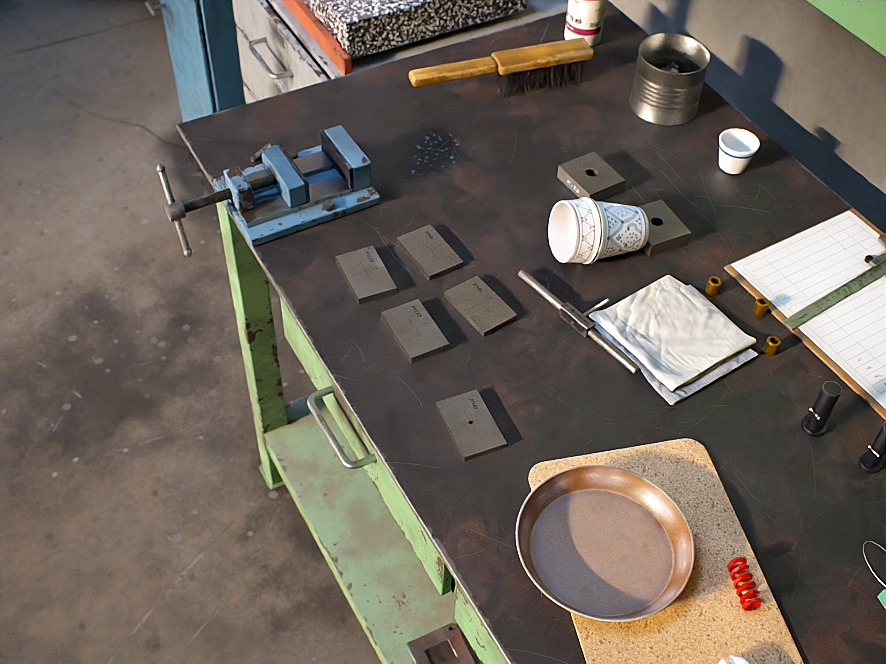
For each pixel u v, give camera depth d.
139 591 1.951
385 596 1.763
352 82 1.585
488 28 1.853
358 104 1.549
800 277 1.331
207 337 2.365
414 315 1.263
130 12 3.222
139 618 1.916
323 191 1.386
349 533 1.840
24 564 1.980
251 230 1.345
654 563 1.054
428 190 1.428
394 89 1.576
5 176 2.705
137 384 2.272
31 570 1.972
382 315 1.263
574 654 0.996
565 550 1.060
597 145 1.502
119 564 1.987
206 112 2.448
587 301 1.300
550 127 1.526
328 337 1.249
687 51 1.547
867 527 1.098
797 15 1.533
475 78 1.600
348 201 1.387
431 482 1.119
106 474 2.118
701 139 1.519
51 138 2.812
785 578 1.056
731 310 1.297
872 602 1.041
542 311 1.287
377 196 1.396
